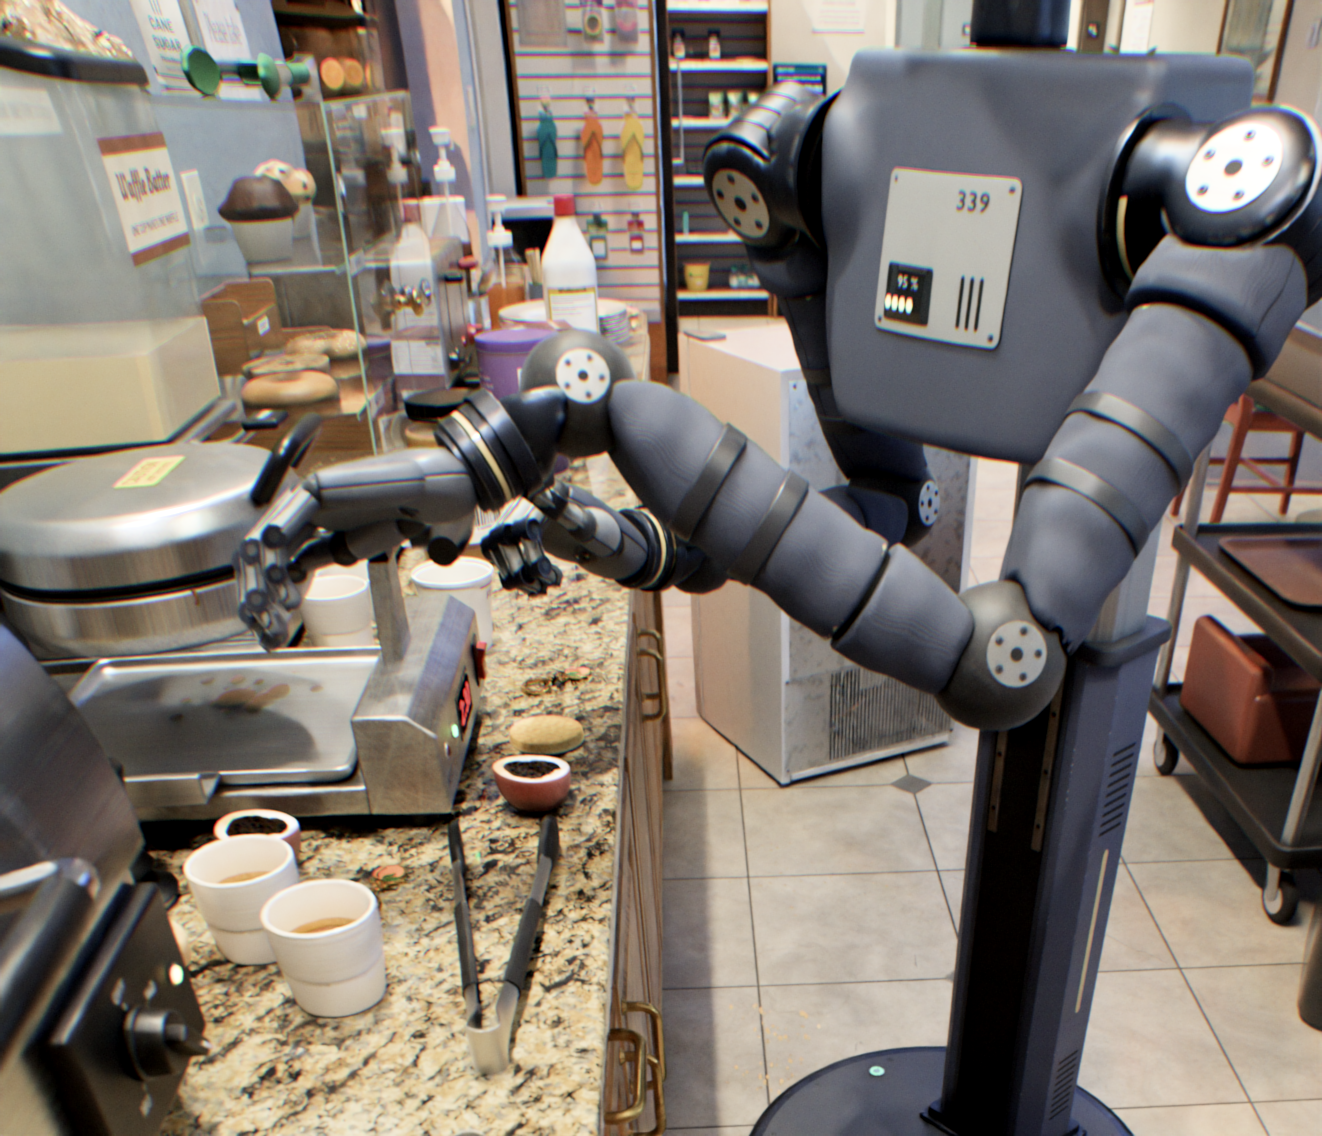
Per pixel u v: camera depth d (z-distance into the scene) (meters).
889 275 0.986
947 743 3.225
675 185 7.439
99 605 0.849
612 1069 1.092
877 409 1.047
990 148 0.889
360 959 0.767
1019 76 0.857
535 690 1.149
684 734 3.247
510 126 5.356
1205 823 2.922
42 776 0.557
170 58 1.246
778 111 1.016
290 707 1.035
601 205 5.589
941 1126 1.713
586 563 1.037
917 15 9.832
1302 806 2.425
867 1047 2.288
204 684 1.070
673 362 6.096
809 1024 2.338
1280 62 5.765
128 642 0.868
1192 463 0.844
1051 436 0.967
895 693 3.046
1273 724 2.701
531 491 0.797
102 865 0.594
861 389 1.054
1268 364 0.835
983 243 0.922
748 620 2.905
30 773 0.549
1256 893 2.695
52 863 0.501
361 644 1.198
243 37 2.079
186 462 0.913
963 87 0.882
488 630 1.218
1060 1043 1.547
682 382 2.815
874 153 0.962
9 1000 0.427
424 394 1.330
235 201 1.212
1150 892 2.695
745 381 2.589
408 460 0.756
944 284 0.953
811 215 1.021
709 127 7.252
